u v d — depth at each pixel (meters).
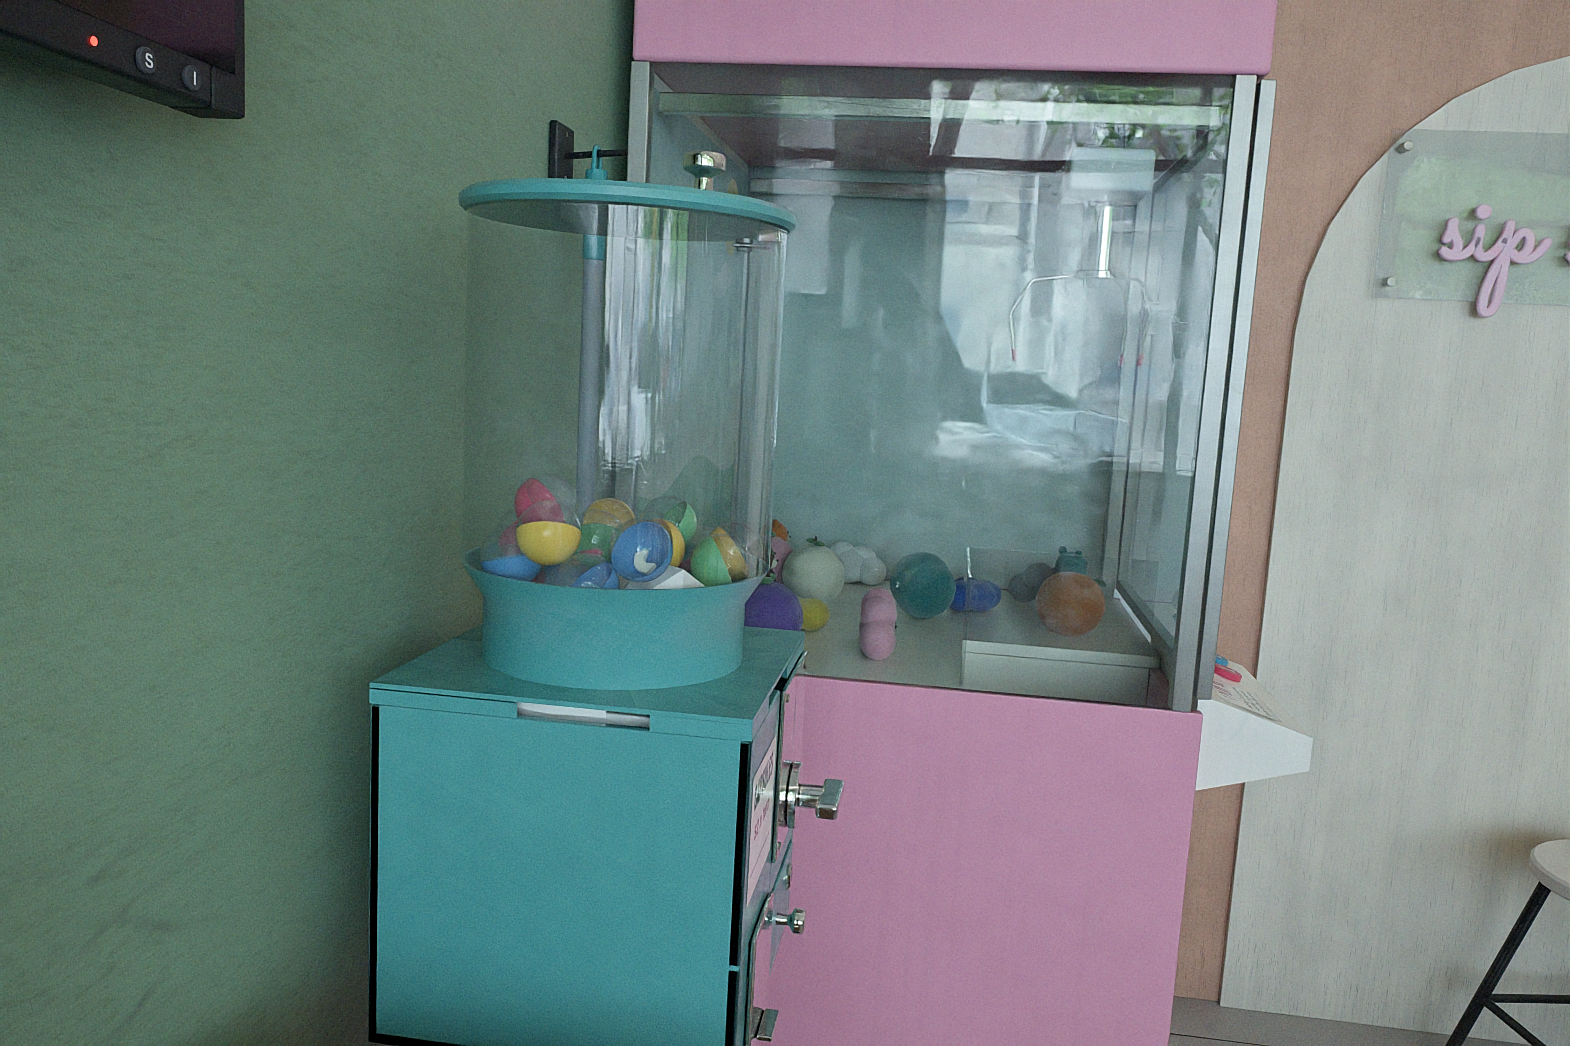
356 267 0.937
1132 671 1.839
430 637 1.124
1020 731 1.562
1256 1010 2.366
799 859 1.628
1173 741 1.535
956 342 2.334
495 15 1.167
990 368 2.331
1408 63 2.130
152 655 0.728
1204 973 2.390
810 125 1.877
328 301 0.899
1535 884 2.258
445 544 1.142
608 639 0.884
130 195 0.679
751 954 0.896
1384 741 2.265
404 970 0.899
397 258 1.003
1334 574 2.240
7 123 0.589
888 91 1.617
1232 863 2.354
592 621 0.880
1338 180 2.170
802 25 1.490
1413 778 2.266
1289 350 2.219
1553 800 2.234
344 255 0.917
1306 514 2.234
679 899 0.859
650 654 0.893
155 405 0.713
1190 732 1.530
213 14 0.624
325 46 0.869
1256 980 2.358
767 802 0.940
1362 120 2.152
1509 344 2.147
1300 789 2.299
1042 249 2.289
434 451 1.103
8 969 0.631
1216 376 1.471
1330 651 2.259
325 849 0.956
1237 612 2.292
